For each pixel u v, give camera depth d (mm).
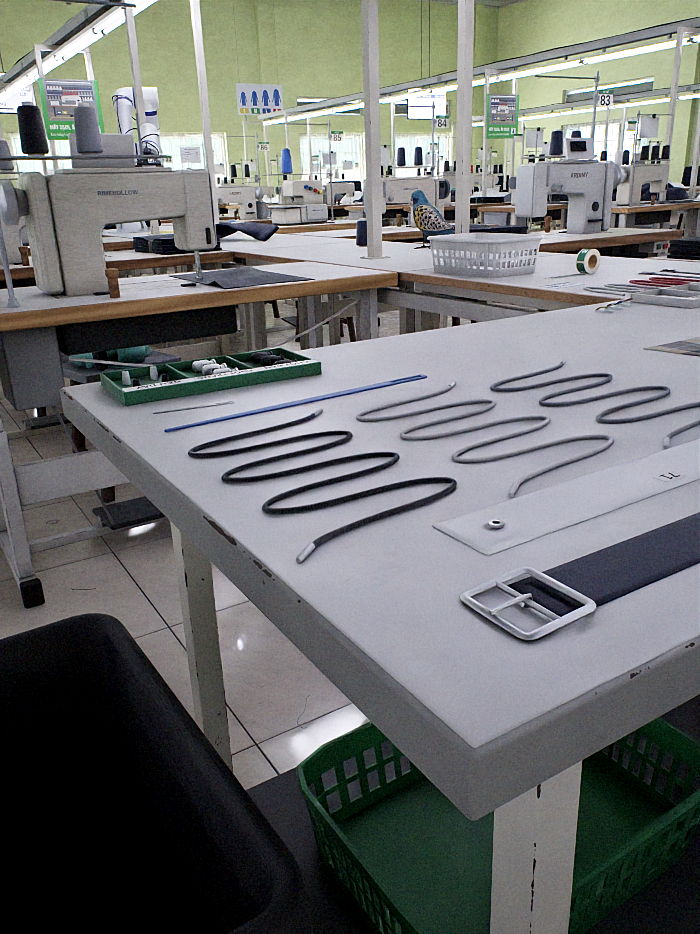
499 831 440
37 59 6193
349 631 362
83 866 879
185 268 3610
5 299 1981
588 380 789
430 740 306
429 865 945
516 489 512
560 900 443
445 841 978
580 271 2051
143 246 3346
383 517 481
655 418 658
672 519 466
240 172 16005
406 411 706
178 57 14754
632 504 489
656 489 508
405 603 384
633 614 367
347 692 364
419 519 479
